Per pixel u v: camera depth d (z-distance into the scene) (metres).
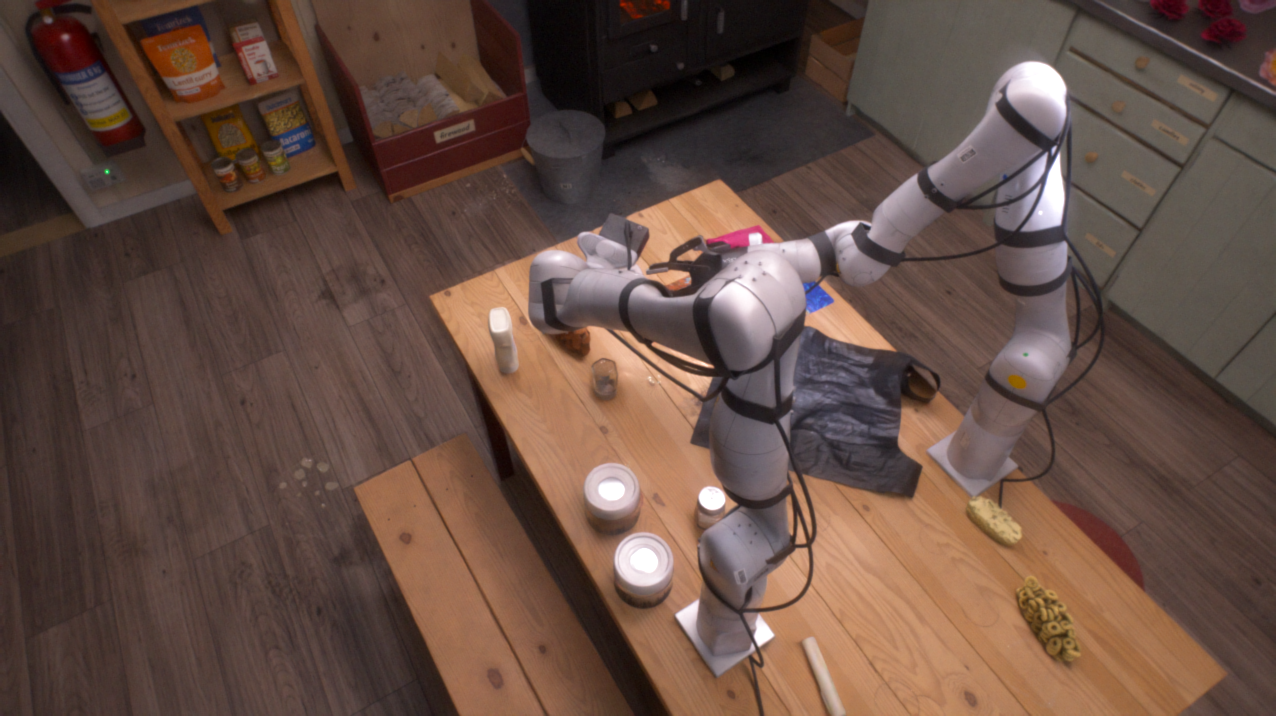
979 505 1.396
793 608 1.319
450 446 1.879
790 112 3.413
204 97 2.673
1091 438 2.377
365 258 2.904
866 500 1.440
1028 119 0.978
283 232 2.999
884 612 1.312
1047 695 1.227
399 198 3.090
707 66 3.140
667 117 3.242
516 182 3.154
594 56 2.869
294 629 2.058
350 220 3.034
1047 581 1.340
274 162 2.976
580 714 1.504
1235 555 2.141
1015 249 1.112
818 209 3.029
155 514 2.271
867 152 3.239
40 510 2.285
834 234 1.253
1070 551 1.373
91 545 2.214
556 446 1.522
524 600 1.643
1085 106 2.428
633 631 1.299
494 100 3.145
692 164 3.205
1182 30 2.105
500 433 2.148
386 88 3.104
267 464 2.368
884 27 2.983
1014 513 1.419
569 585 2.119
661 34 2.919
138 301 2.790
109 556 2.193
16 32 2.503
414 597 1.651
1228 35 2.028
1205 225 2.238
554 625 1.610
